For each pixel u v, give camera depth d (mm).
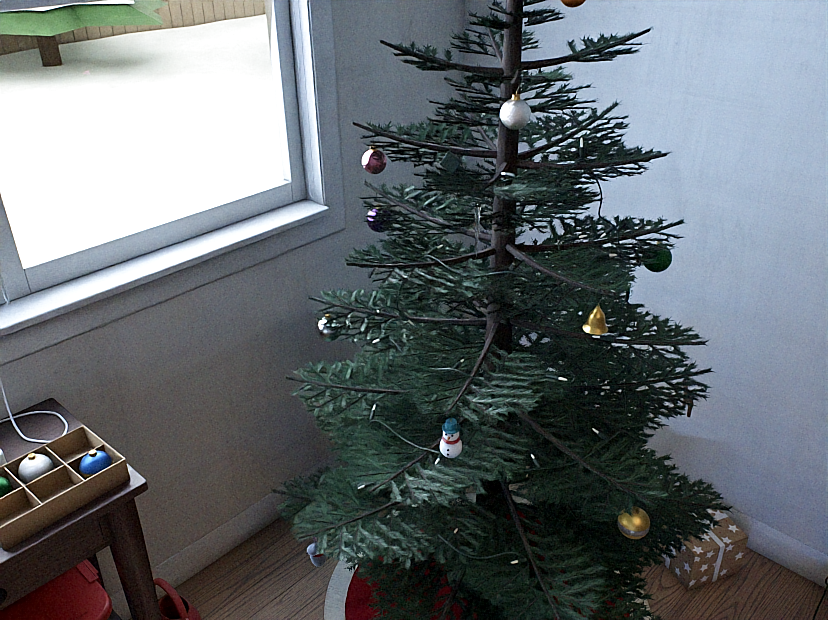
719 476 2273
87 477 1424
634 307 1673
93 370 1774
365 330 1629
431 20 2202
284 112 2017
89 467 1419
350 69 2041
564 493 1464
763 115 1810
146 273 1763
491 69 1401
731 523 2185
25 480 1418
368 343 1589
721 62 1832
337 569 2234
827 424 1983
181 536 2151
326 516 1643
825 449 2012
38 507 1336
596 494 1438
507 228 1411
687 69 1894
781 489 2146
